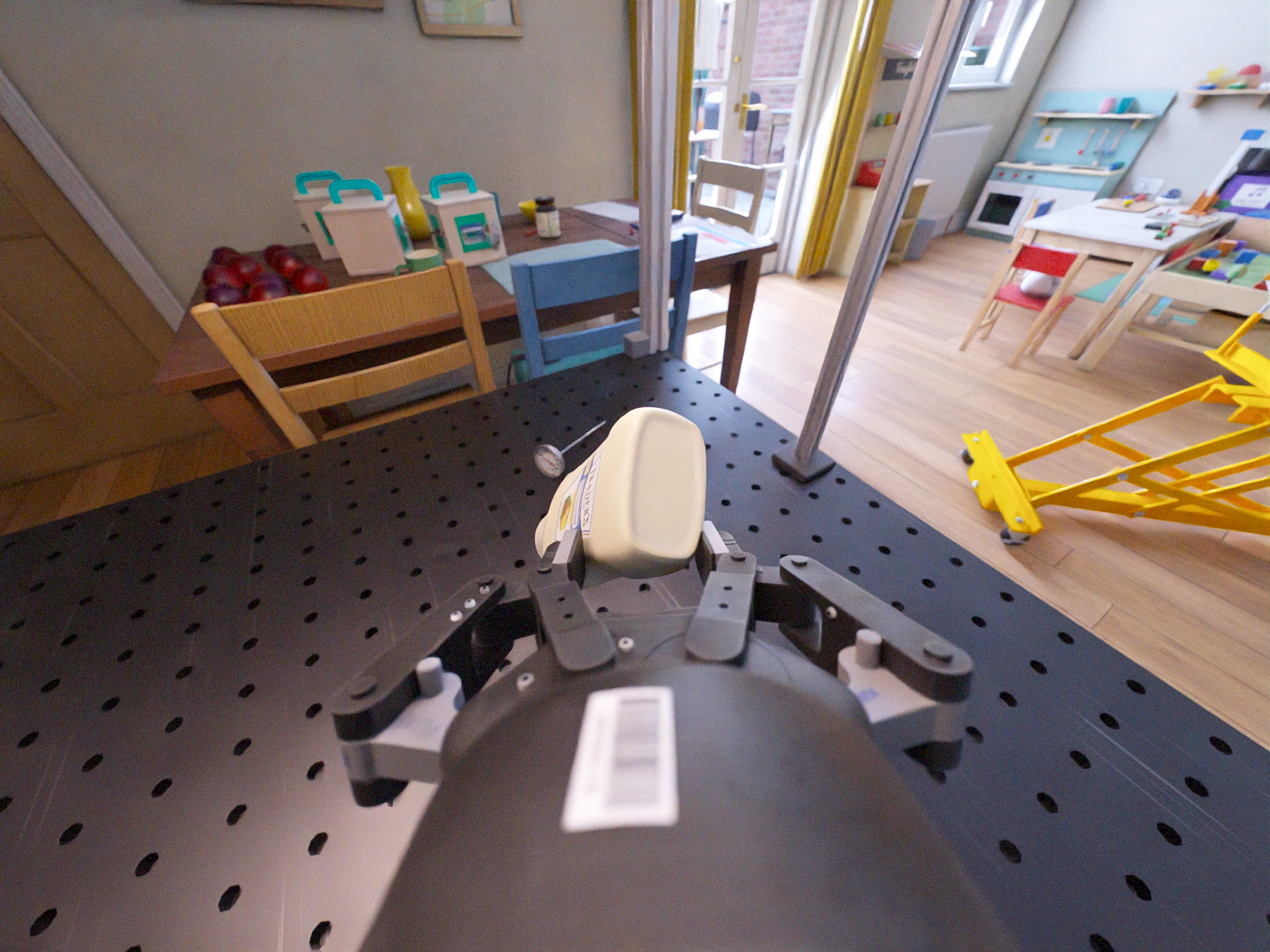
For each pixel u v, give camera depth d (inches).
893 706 3.40
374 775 3.46
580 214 63.97
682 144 83.80
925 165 126.14
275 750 13.37
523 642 15.77
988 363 86.56
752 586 4.56
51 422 63.70
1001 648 15.21
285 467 23.55
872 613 4.16
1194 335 72.37
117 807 12.42
